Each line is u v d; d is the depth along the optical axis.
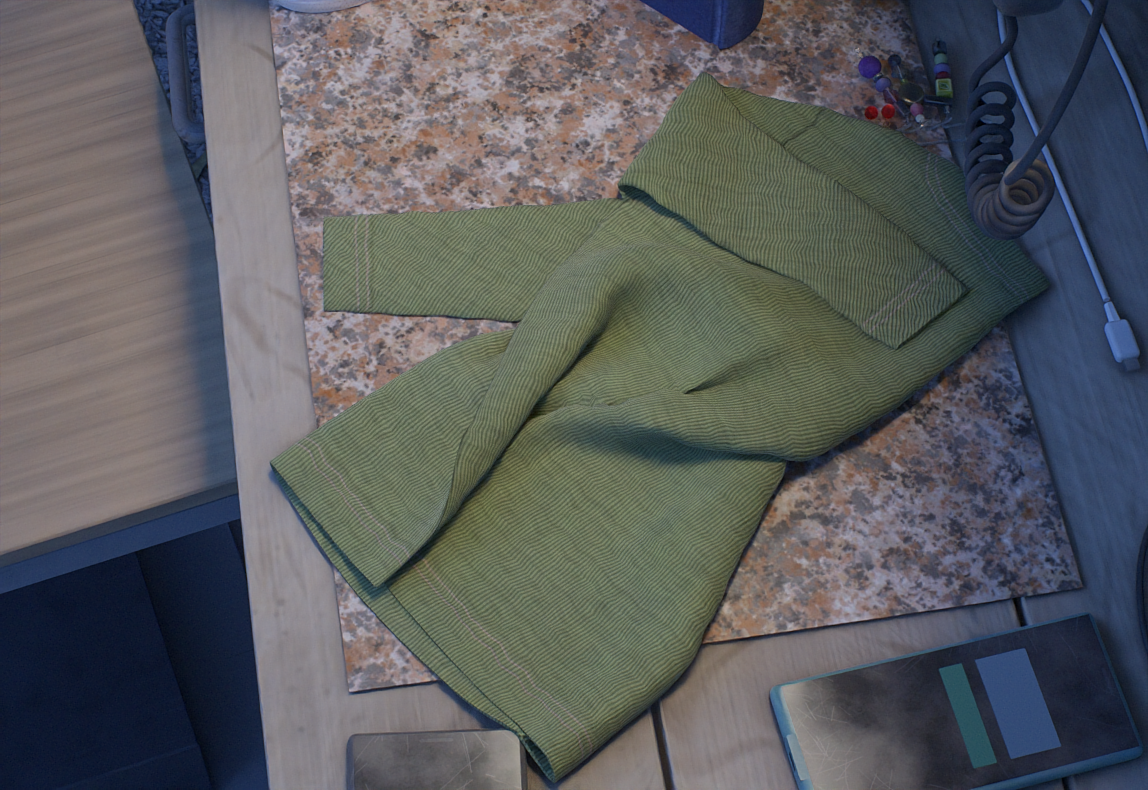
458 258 1.237
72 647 1.829
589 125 1.290
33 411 1.357
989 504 1.166
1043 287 1.234
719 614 1.132
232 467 1.339
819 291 1.213
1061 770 1.082
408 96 1.299
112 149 1.460
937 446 1.183
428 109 1.295
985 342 1.217
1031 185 0.890
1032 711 1.097
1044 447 1.187
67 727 1.792
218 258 1.244
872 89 1.306
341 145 1.281
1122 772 1.092
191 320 1.392
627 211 1.250
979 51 1.326
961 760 1.084
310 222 1.253
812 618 1.131
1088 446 1.188
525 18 1.331
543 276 1.232
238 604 1.964
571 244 1.243
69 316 1.393
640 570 1.132
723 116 1.279
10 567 1.326
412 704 1.108
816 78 1.310
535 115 1.293
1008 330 1.225
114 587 1.857
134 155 1.458
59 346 1.382
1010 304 1.220
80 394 1.364
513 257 1.238
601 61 1.314
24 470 1.336
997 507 1.165
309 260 1.240
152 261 1.415
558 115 1.293
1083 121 1.301
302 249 1.243
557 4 1.337
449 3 1.336
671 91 1.303
